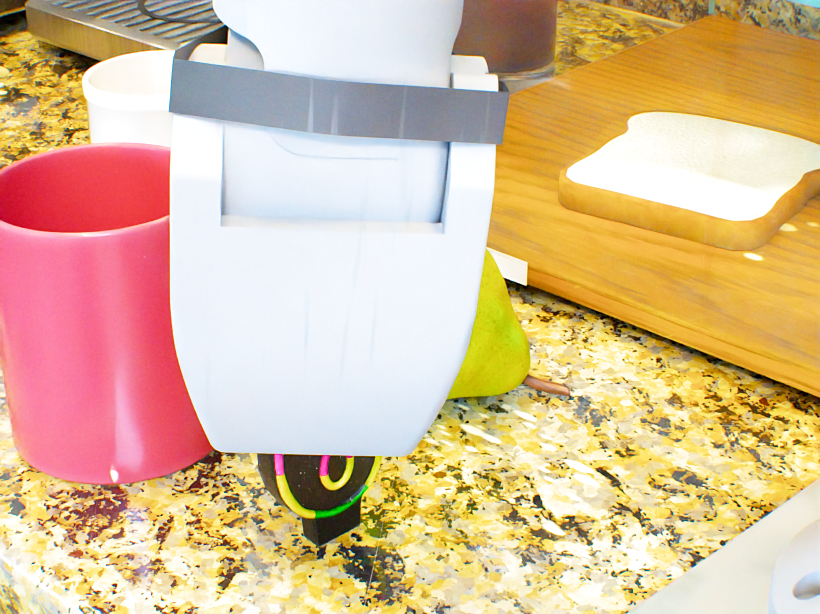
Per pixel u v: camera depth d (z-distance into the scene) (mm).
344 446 456
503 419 574
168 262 507
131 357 514
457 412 578
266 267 406
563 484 536
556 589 484
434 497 529
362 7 370
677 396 587
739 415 575
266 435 448
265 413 438
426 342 423
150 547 504
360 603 479
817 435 562
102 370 513
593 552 501
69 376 515
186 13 911
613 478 539
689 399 585
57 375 516
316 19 371
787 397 586
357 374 428
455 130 390
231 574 492
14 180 544
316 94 379
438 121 388
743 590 467
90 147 558
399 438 452
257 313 414
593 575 490
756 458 549
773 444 557
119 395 519
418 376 430
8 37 986
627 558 498
